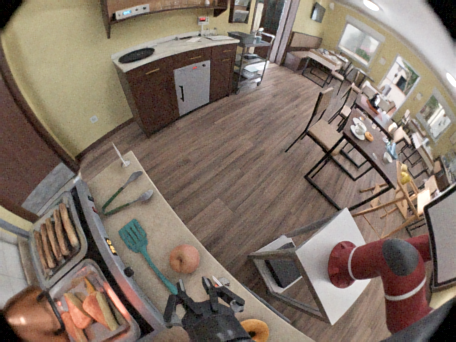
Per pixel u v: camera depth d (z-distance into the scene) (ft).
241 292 1.138
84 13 1.537
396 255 0.611
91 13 1.709
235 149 5.623
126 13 2.215
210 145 5.609
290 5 6.692
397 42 5.073
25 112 1.657
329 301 1.247
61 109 3.045
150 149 5.288
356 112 3.954
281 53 9.994
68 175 4.055
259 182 5.027
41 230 0.824
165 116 5.340
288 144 6.052
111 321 0.642
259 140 5.977
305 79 10.157
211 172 5.047
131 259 1.171
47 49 1.399
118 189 1.443
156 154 5.202
